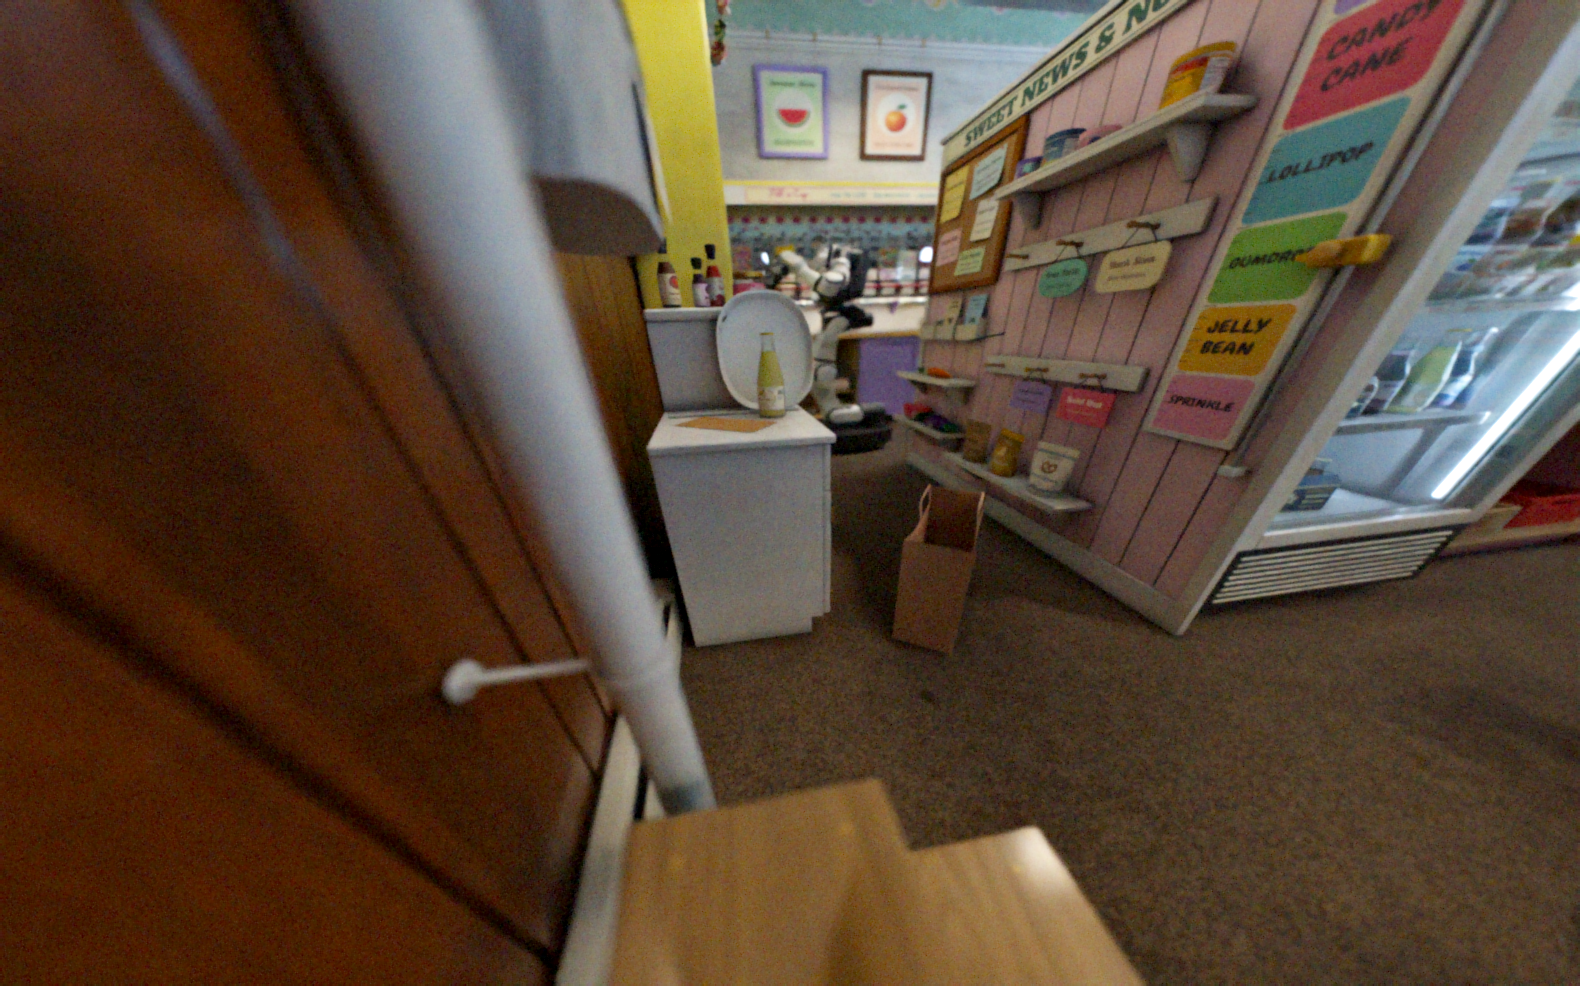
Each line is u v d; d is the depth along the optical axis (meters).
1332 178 0.660
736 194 2.594
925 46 2.637
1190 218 0.853
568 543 0.250
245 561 0.202
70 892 0.139
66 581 0.149
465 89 0.155
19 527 0.139
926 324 1.932
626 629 0.296
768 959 0.254
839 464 2.382
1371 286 0.648
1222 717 0.808
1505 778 0.687
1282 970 0.496
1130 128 0.852
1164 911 0.548
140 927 0.153
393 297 0.324
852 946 0.259
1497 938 0.514
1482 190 0.573
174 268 0.191
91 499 0.156
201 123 0.215
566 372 0.213
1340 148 0.648
